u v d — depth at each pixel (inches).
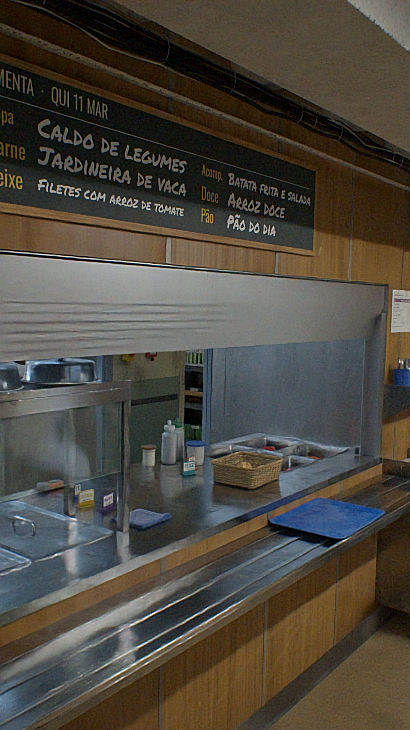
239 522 92.86
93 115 66.24
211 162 81.53
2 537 82.39
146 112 72.10
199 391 285.40
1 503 95.57
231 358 156.69
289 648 107.51
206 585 77.25
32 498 98.90
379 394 129.04
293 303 101.98
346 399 139.43
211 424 161.34
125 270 73.20
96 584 71.82
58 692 55.62
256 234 90.32
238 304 90.55
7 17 58.66
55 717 52.40
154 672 81.09
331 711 107.66
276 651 104.26
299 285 103.02
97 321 71.92
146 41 63.88
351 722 104.92
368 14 42.57
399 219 130.19
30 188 60.97
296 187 97.62
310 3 40.86
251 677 98.93
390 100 59.63
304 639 111.40
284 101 82.16
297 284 102.52
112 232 70.40
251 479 105.72
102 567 73.63
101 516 91.29
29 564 74.14
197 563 84.08
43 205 62.25
